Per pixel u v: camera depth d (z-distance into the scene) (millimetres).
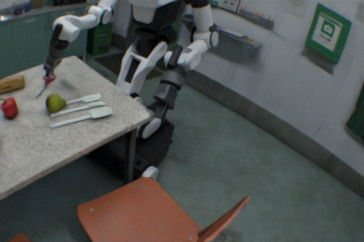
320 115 1842
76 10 2066
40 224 900
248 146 2028
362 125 1453
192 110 2322
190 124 2108
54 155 552
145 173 1259
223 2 2013
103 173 1392
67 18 705
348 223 1318
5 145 499
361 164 1606
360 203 1557
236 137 2105
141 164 1289
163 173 1536
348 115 1617
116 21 3239
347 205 1527
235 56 2247
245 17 1991
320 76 1715
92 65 2693
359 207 1503
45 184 1147
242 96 2371
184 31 2528
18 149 512
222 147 1931
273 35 1884
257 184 1632
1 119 576
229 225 1268
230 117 2388
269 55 1997
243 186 1589
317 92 1792
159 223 757
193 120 2174
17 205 916
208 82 2592
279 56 1932
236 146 1987
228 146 1962
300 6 1564
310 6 1499
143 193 859
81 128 681
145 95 2354
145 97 2320
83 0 2131
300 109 1977
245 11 1911
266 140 2182
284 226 1301
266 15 1840
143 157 1397
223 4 2024
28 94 744
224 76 2428
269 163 1882
